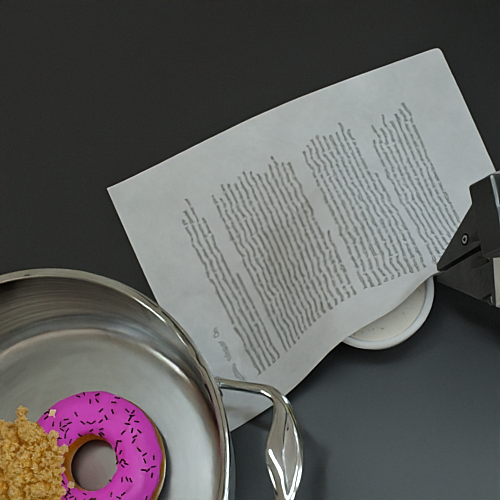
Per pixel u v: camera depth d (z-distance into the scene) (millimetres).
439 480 781
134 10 954
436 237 805
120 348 853
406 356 814
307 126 886
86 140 921
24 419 807
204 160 894
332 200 837
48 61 953
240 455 813
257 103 903
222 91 912
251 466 809
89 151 917
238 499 802
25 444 795
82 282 787
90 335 860
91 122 925
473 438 786
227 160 890
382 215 818
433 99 875
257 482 804
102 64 942
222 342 841
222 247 866
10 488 779
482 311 815
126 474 785
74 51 952
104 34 952
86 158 915
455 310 819
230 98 909
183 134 906
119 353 852
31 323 854
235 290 850
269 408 820
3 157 930
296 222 843
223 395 828
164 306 860
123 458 791
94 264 883
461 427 790
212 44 929
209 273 861
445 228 814
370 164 860
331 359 824
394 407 804
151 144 908
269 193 869
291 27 921
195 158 896
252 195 874
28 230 903
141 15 951
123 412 801
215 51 926
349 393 813
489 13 893
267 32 923
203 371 743
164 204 888
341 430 805
